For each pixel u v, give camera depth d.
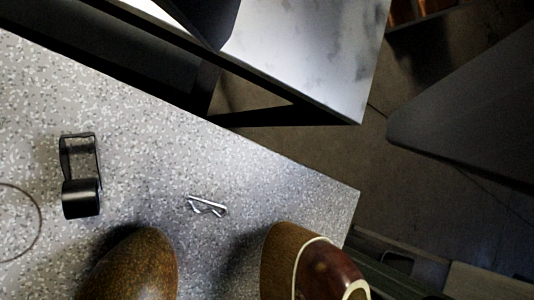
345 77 0.338
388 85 1.674
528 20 2.550
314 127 1.453
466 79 0.056
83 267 0.206
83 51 0.730
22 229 0.189
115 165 0.212
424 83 1.828
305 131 1.430
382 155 1.685
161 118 0.223
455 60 1.981
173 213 0.232
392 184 1.742
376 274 0.714
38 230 0.193
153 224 0.226
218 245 0.250
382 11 0.360
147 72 0.792
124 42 0.762
